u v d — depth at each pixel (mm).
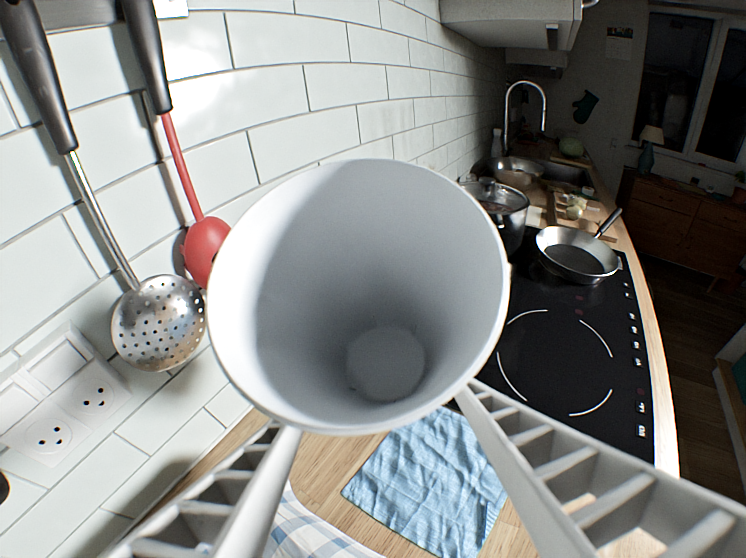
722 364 844
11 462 98
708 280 1518
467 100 783
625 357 336
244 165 270
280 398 72
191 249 219
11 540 84
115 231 173
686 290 1492
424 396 75
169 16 137
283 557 141
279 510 178
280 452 67
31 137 95
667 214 1399
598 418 274
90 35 100
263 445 67
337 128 369
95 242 159
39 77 79
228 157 250
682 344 1141
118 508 185
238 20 191
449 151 747
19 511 96
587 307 439
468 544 198
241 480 52
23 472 105
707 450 648
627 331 374
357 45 338
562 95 1760
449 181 85
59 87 92
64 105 99
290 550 144
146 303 213
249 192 288
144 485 218
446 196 90
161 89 149
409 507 242
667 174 1513
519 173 836
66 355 134
